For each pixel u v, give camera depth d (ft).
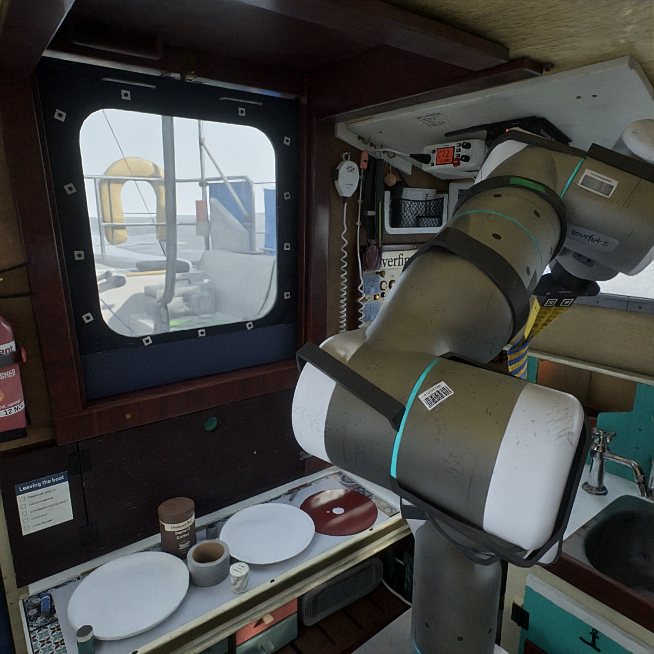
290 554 3.488
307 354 1.093
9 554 3.173
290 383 4.236
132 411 3.423
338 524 3.864
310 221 4.122
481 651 2.223
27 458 3.089
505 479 0.873
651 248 1.668
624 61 2.407
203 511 3.967
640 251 1.690
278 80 3.777
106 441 3.372
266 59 3.530
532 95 2.924
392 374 1.038
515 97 2.993
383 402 0.988
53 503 3.230
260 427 4.153
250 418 4.073
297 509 3.978
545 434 0.870
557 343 4.755
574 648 3.230
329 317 4.469
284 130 3.968
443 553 2.139
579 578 3.116
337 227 4.338
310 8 1.805
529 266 1.339
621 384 5.646
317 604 4.048
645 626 2.830
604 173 1.715
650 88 2.629
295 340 4.420
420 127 3.788
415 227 4.801
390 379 1.030
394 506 4.148
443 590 2.160
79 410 3.217
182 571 3.291
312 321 4.279
